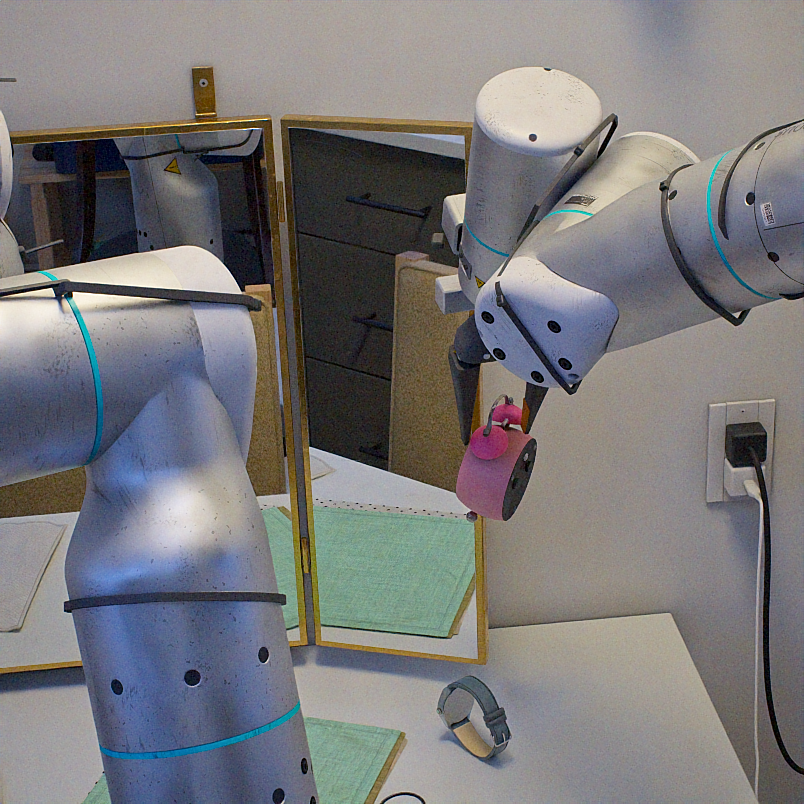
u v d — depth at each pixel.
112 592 0.908
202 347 0.931
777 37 1.807
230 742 0.915
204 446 0.933
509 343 1.364
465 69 1.786
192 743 0.911
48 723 1.912
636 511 2.006
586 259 1.297
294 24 1.751
